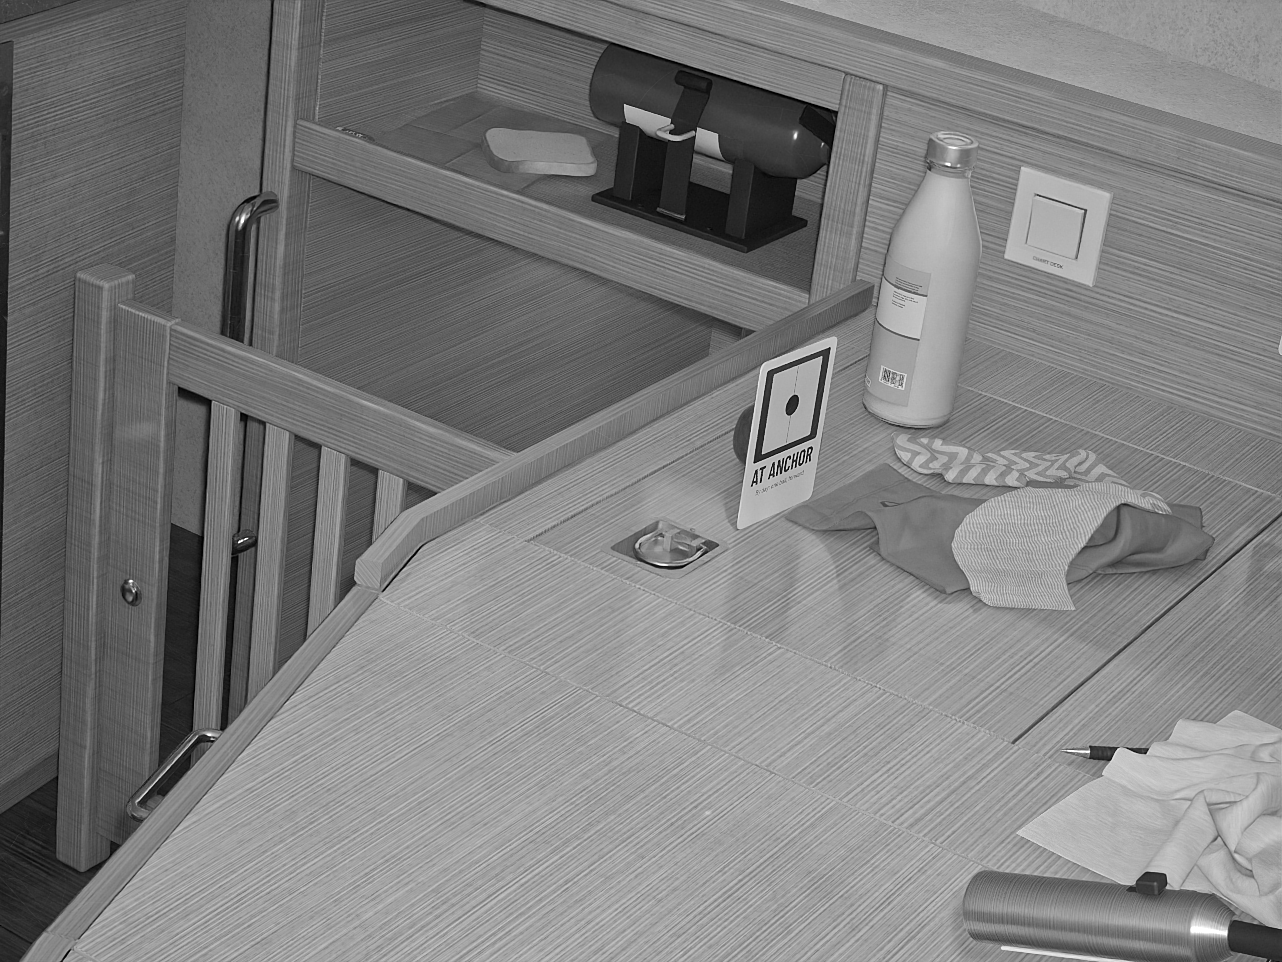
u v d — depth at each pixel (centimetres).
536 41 285.1
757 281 241.9
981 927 113.5
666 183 258.5
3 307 253.3
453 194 258.0
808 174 255.2
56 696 281.9
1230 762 164.2
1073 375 227.1
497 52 288.3
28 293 256.5
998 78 221.9
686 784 160.8
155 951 139.7
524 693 168.1
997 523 194.9
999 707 173.9
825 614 182.6
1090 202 221.3
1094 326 225.3
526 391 322.4
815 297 238.2
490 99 289.2
